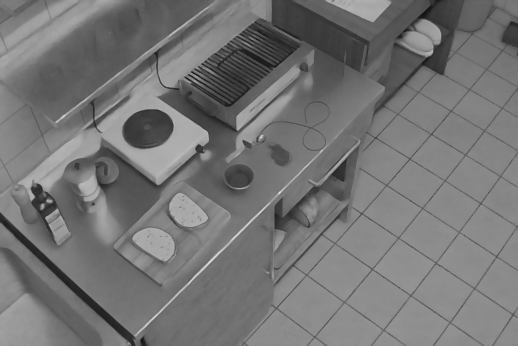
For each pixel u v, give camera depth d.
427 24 3.164
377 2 2.480
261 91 2.130
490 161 3.176
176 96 2.236
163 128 2.062
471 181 3.108
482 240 2.919
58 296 1.812
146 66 2.184
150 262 1.849
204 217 1.918
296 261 2.876
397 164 3.171
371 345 2.646
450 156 3.196
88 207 1.944
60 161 2.074
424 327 2.684
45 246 1.902
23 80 1.637
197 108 2.203
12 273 2.012
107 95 2.104
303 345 2.650
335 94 2.233
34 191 1.708
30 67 1.663
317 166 2.163
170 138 2.052
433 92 3.442
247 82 2.156
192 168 2.061
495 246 2.900
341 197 2.833
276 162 2.070
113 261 1.873
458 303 2.743
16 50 1.671
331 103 2.210
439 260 2.865
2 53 1.653
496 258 2.864
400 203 3.042
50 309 2.086
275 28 2.303
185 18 1.758
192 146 2.038
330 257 2.885
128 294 1.813
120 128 2.078
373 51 2.476
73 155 2.096
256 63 2.280
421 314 2.718
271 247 2.114
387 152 3.214
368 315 2.722
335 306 2.749
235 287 2.186
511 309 2.718
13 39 1.657
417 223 2.978
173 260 1.852
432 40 3.177
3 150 1.853
